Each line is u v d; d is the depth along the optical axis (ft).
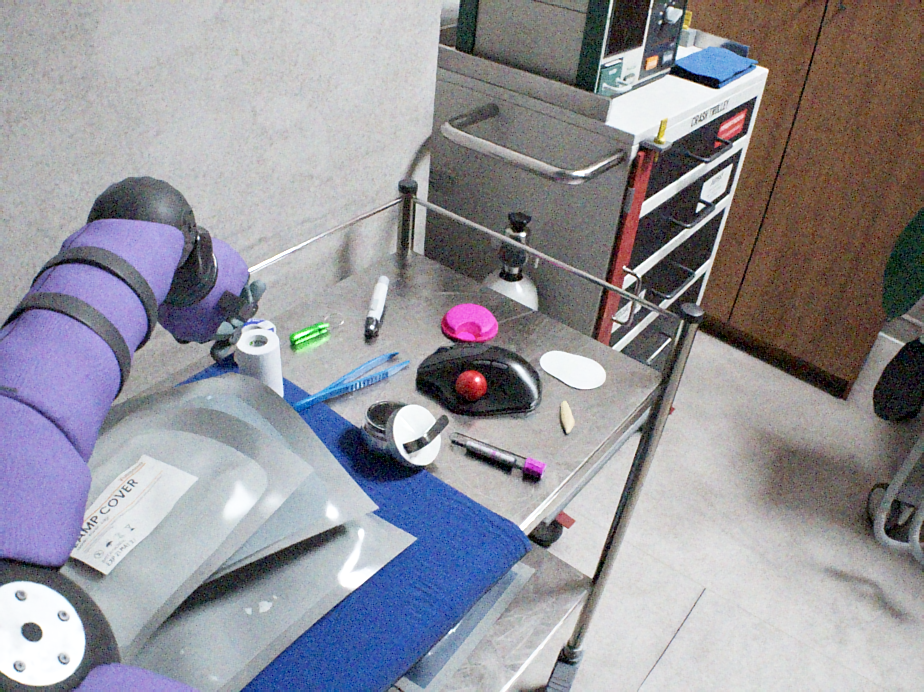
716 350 7.836
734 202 7.105
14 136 2.045
